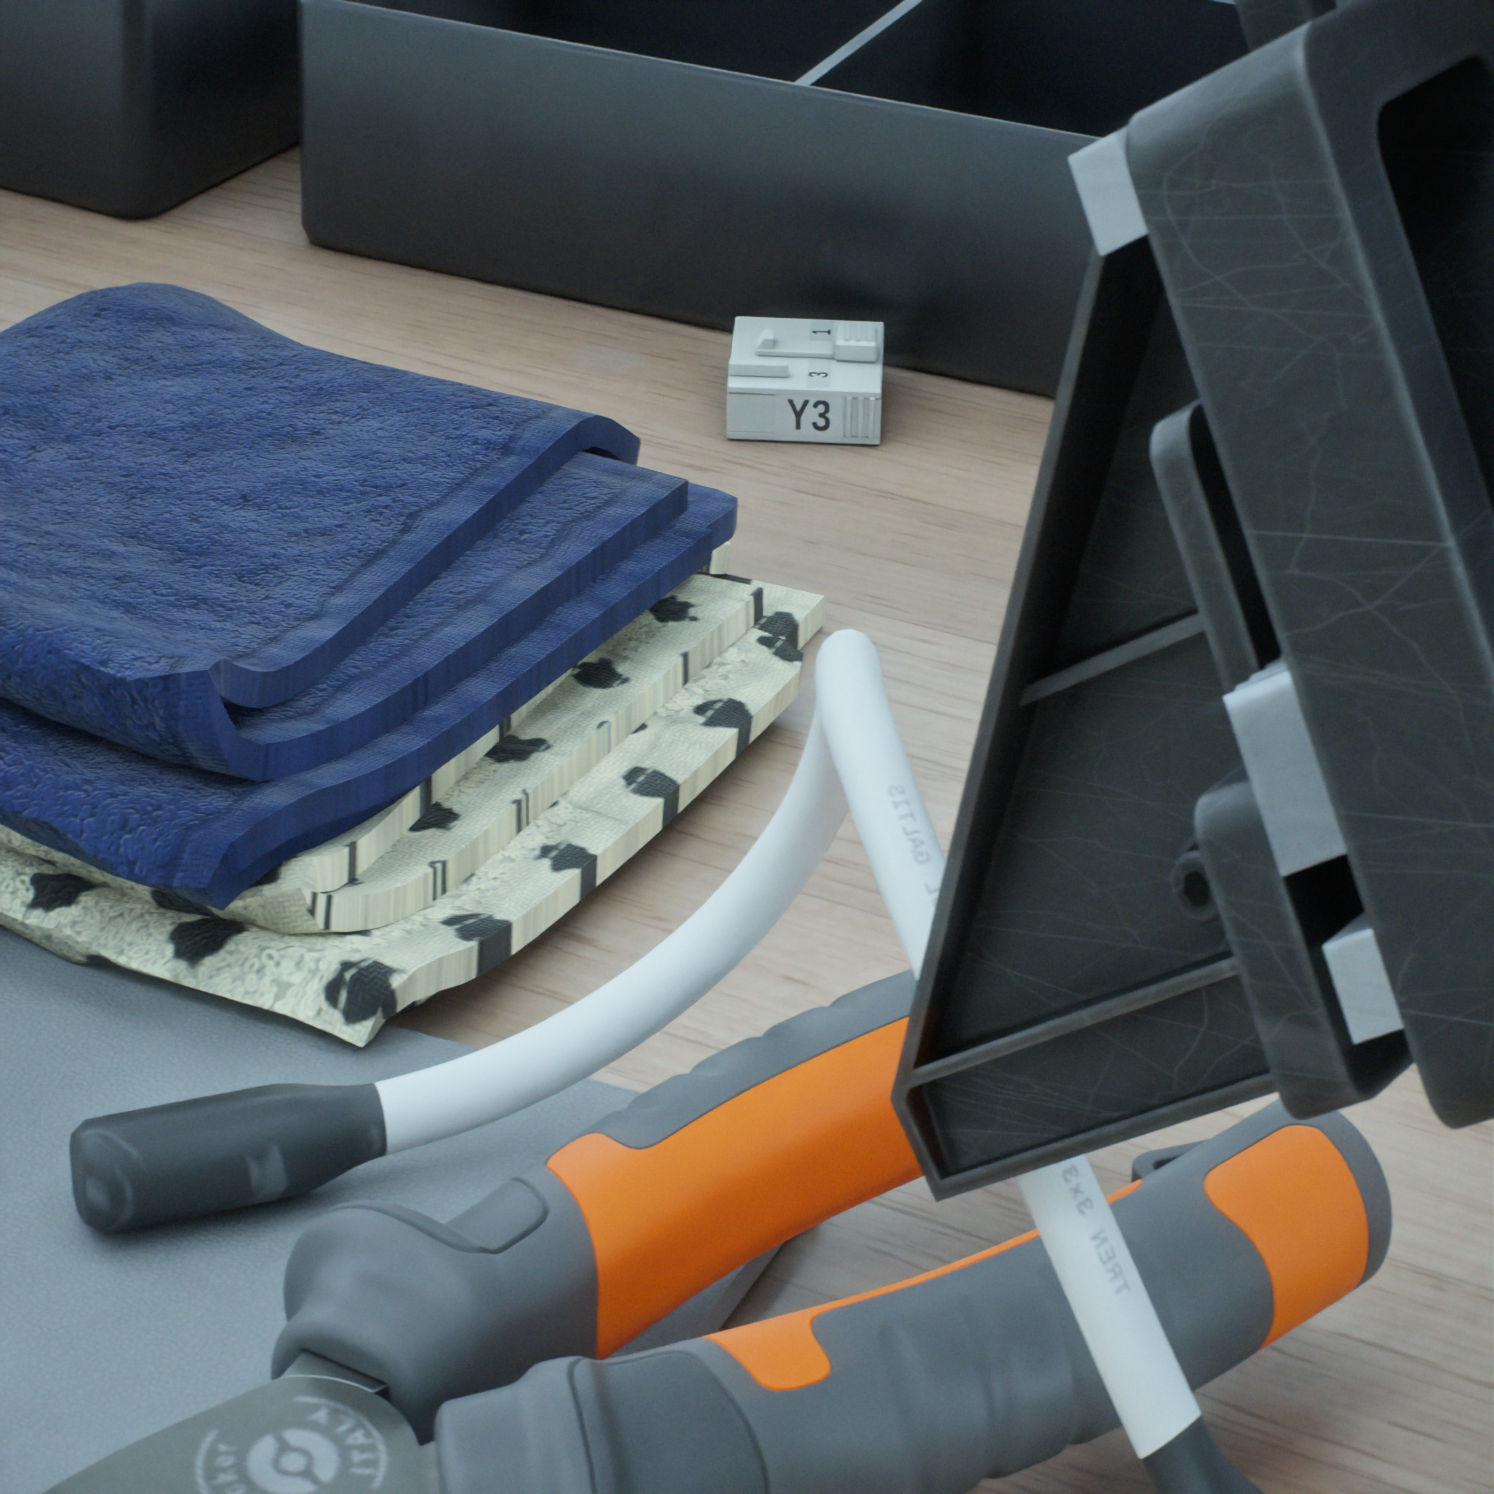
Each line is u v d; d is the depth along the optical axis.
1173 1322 0.492
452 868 0.602
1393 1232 0.550
